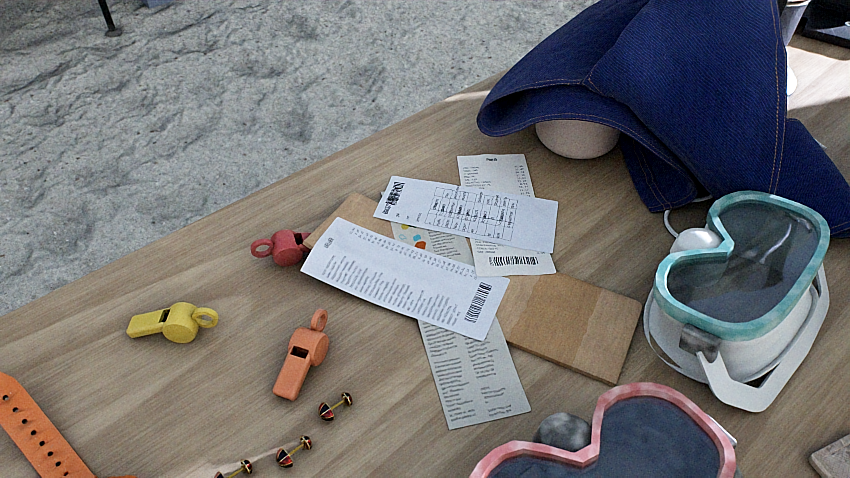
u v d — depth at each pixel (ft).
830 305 1.697
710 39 1.662
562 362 1.555
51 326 1.618
